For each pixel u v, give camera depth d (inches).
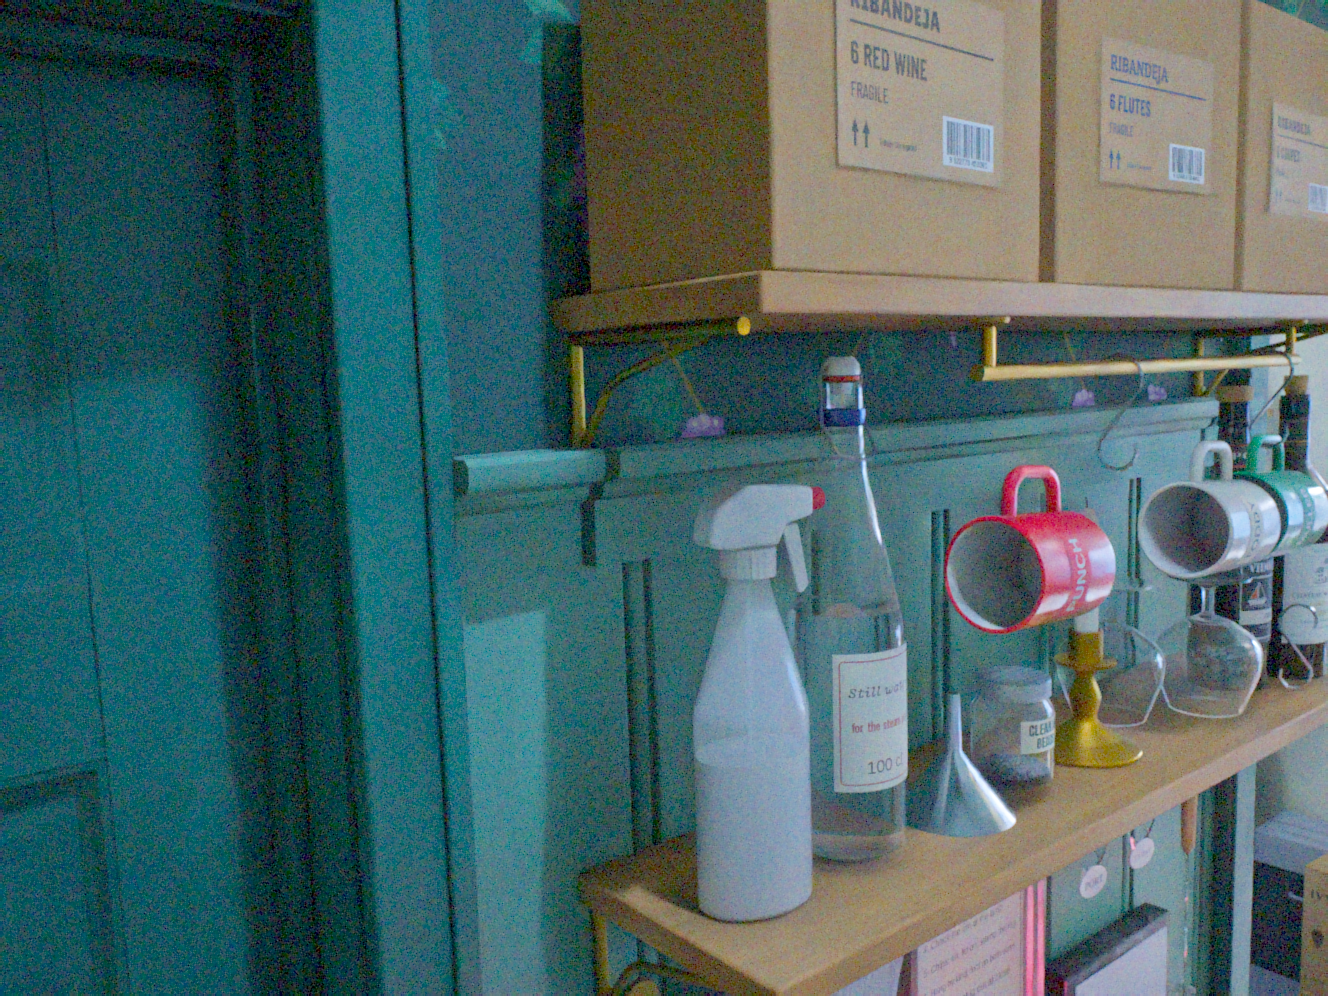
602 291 27.02
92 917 26.75
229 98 25.87
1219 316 34.64
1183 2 32.17
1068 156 29.61
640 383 30.37
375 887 25.57
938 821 31.94
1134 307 31.34
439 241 25.11
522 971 29.35
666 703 31.84
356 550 24.64
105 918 26.75
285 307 25.71
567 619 29.43
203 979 28.14
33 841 25.86
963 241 26.74
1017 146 27.96
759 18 22.20
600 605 30.07
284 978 29.49
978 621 30.47
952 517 39.66
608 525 29.42
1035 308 28.28
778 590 34.36
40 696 25.33
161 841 27.24
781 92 22.34
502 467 25.83
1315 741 132.88
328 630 25.67
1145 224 31.92
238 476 27.76
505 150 27.21
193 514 27.14
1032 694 34.67
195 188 26.61
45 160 24.61
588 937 30.66
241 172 25.86
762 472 32.23
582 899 30.02
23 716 25.15
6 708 24.92
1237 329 48.24
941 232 26.13
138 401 26.17
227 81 25.86
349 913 26.48
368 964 26.27
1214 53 33.36
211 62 25.27
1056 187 29.52
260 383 26.49
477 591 27.65
